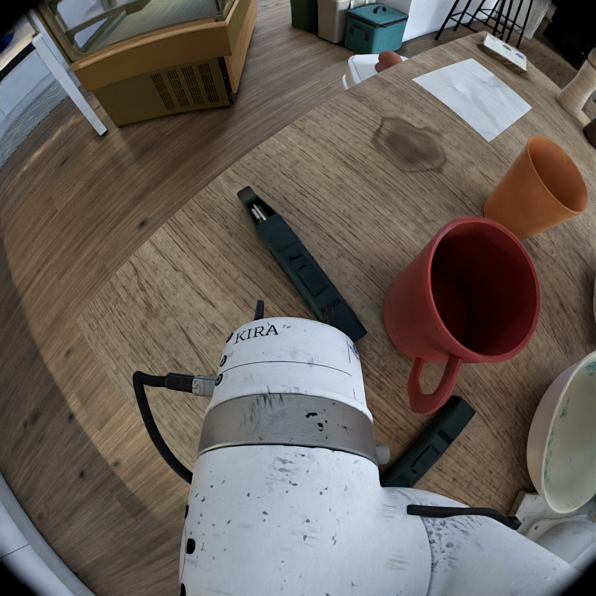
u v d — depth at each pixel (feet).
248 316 0.786
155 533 2.723
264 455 0.288
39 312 3.337
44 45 1.760
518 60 1.009
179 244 0.832
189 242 0.832
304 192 0.857
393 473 0.643
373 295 0.791
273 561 0.198
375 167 0.873
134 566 2.566
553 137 0.934
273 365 0.429
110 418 3.047
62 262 3.481
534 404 0.711
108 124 4.013
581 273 0.794
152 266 0.820
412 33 4.245
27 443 2.919
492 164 0.883
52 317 3.317
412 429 0.717
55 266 3.473
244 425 0.322
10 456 2.844
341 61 4.160
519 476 0.662
